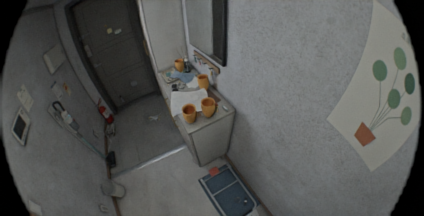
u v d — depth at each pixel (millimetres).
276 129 588
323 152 359
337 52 219
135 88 2157
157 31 971
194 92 1010
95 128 1454
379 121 130
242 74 667
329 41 227
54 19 474
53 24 489
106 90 1822
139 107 2162
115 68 1713
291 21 305
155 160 1505
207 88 1014
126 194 1147
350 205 197
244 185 1169
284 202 700
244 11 449
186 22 990
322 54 267
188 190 1260
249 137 860
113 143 1642
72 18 729
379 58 96
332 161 320
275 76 478
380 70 104
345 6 124
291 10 282
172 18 959
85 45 1169
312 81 336
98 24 1124
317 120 362
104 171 1206
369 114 165
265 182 875
